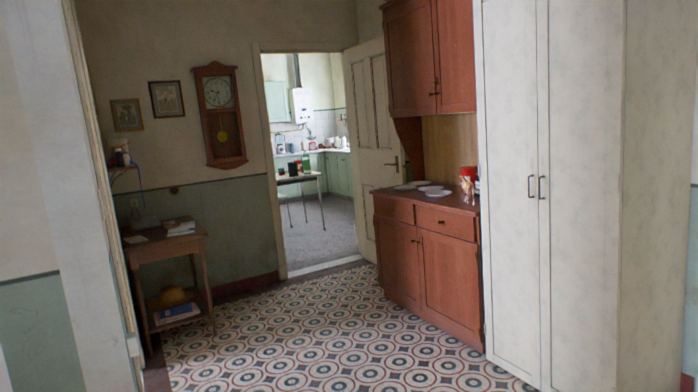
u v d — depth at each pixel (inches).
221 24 141.19
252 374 101.92
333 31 159.77
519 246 85.24
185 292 138.02
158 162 137.15
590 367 75.73
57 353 60.13
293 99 316.11
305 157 219.72
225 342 118.25
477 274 96.78
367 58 148.13
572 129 71.33
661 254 73.79
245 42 145.42
